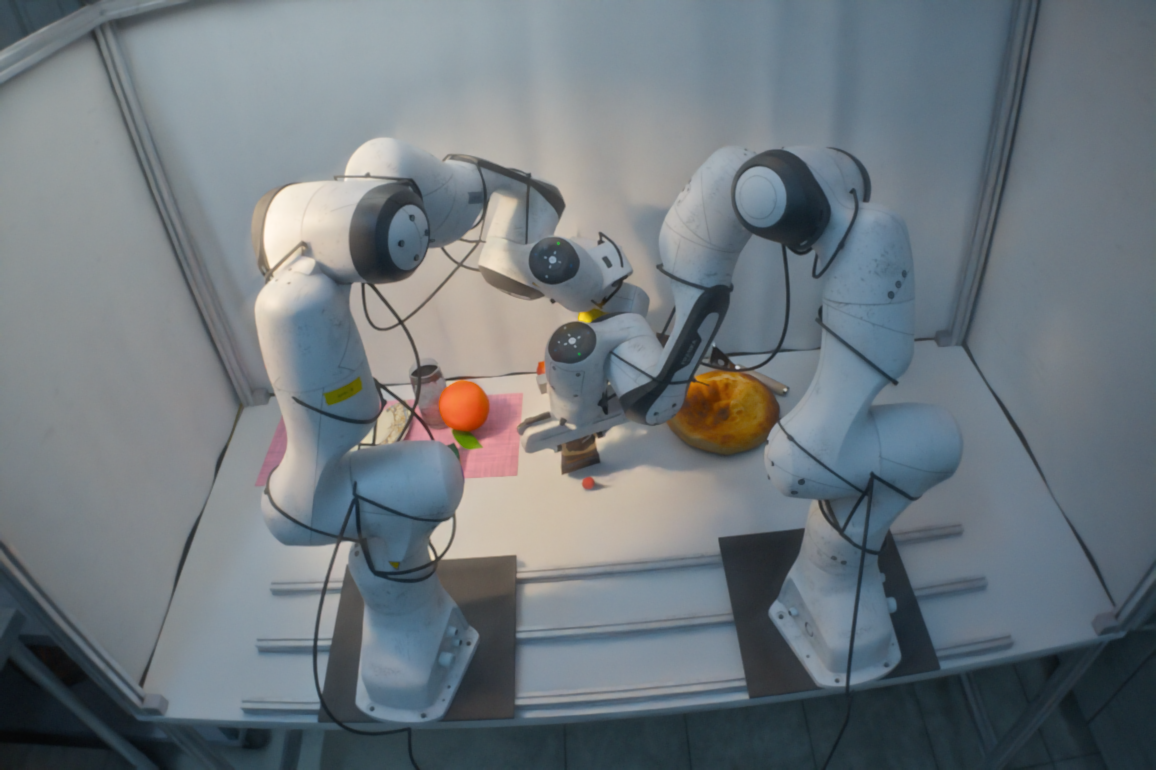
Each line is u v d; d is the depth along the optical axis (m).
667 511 1.337
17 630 1.223
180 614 1.235
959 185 1.390
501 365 1.645
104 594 1.069
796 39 1.212
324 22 1.167
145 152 1.261
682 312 1.023
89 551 1.047
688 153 1.347
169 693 1.114
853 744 1.698
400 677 1.023
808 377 1.571
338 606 1.204
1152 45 0.882
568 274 1.078
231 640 1.191
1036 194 1.240
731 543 1.239
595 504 1.364
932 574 1.174
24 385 0.934
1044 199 1.218
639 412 1.107
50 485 0.973
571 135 1.317
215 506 1.430
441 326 1.584
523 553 1.295
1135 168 0.958
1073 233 1.148
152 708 1.066
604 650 1.139
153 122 1.258
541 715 1.064
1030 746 1.613
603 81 1.259
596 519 1.338
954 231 1.457
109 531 1.104
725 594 1.195
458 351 1.627
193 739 1.194
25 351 0.944
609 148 1.340
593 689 1.068
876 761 1.656
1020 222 1.308
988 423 1.417
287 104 1.260
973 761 1.612
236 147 1.300
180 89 1.220
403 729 1.002
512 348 1.624
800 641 1.076
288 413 0.813
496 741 1.804
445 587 1.221
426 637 1.043
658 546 1.281
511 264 1.114
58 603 0.914
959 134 1.321
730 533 1.287
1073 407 1.189
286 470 0.872
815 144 1.337
